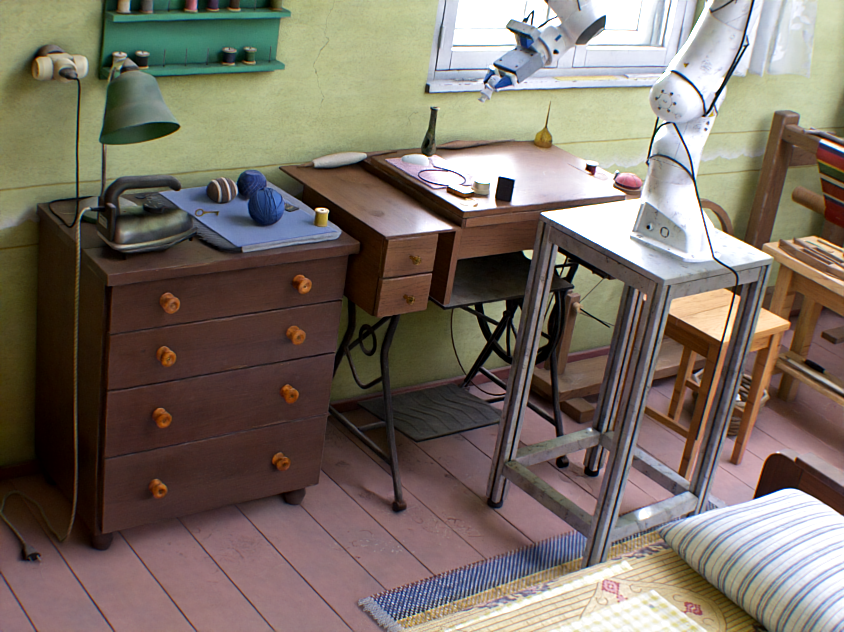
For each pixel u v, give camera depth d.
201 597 2.771
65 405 2.844
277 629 2.712
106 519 2.784
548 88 3.551
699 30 2.704
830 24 4.188
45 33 2.669
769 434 3.843
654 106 2.735
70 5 2.675
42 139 2.770
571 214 2.982
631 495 3.416
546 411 3.787
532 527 3.212
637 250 2.828
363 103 3.231
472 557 3.058
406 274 2.875
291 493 3.136
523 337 3.080
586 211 3.018
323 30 3.072
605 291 4.067
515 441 3.188
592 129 3.735
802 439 3.843
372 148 3.306
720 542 2.006
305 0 3.007
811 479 2.273
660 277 2.703
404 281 2.880
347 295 2.961
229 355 2.795
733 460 3.644
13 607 2.632
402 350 3.664
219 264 2.664
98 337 2.624
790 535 1.991
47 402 2.943
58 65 2.609
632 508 3.356
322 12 3.048
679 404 3.782
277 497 3.177
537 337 3.075
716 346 3.298
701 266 2.797
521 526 3.209
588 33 2.913
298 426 2.996
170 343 2.692
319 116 3.171
